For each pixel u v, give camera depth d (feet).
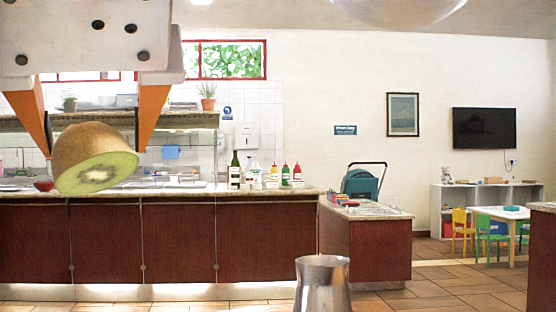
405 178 25.500
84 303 14.583
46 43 0.828
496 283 16.355
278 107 24.847
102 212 14.416
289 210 14.848
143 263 14.562
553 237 9.263
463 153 25.710
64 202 14.317
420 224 25.643
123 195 13.777
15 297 14.533
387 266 15.952
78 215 14.362
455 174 25.710
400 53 25.276
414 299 14.927
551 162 26.143
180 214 14.599
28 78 0.904
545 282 9.487
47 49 0.839
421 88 25.420
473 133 25.481
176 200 14.578
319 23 23.621
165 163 24.497
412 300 14.832
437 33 25.399
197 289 14.970
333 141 25.144
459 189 25.692
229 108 24.641
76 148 1.068
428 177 25.597
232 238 14.742
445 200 25.649
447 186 24.474
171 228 14.591
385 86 25.266
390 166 25.417
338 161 25.196
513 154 25.942
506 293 15.144
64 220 14.333
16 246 14.238
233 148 24.737
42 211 14.272
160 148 24.454
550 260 9.344
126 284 14.796
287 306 14.503
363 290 16.016
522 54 25.816
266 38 24.797
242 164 24.797
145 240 14.542
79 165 1.068
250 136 24.361
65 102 15.769
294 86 24.902
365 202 20.006
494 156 25.856
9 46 0.815
